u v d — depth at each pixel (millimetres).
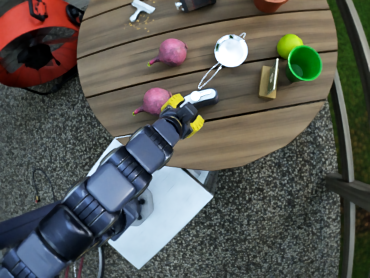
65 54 1582
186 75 638
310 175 1445
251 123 613
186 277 1549
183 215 803
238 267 1499
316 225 1430
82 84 682
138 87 656
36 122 1735
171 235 808
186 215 802
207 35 631
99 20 679
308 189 1445
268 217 1480
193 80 635
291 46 536
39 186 1727
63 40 1381
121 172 250
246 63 619
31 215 435
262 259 1478
